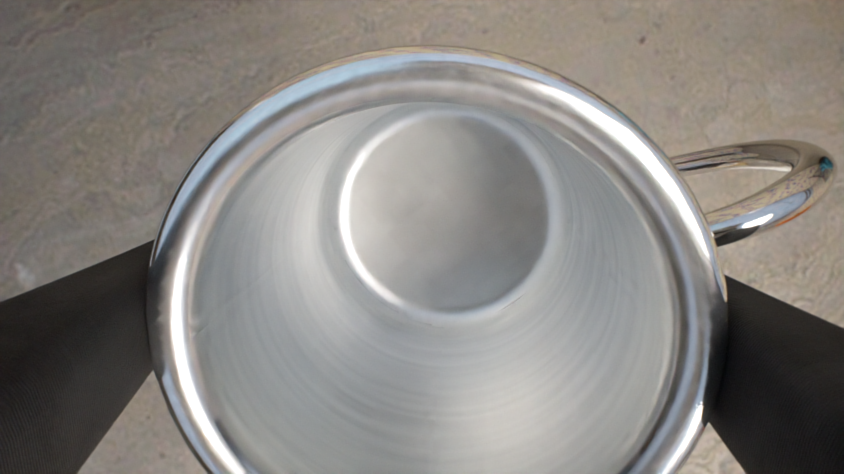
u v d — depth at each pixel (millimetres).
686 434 75
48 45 322
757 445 66
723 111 332
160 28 323
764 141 91
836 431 55
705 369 72
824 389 58
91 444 68
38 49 322
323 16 325
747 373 68
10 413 54
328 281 128
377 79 66
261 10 324
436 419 109
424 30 326
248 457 83
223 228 78
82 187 326
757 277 336
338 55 326
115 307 73
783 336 67
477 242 134
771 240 336
